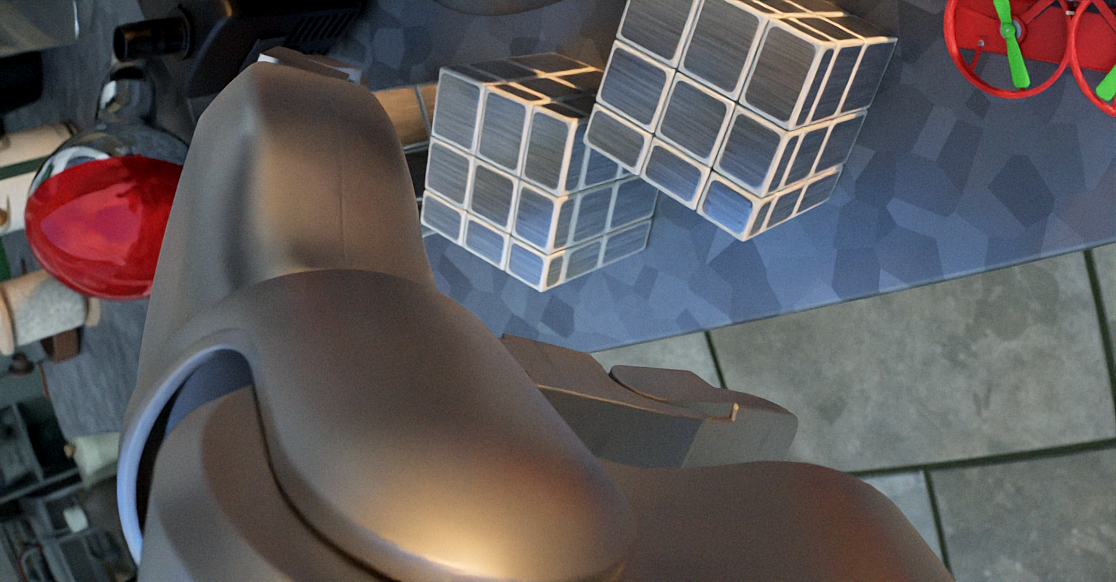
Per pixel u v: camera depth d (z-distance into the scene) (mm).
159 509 69
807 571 84
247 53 350
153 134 453
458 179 293
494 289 380
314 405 80
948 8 215
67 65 643
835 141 248
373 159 144
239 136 135
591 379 159
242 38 337
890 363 1214
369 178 139
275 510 71
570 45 322
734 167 228
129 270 451
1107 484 1035
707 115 229
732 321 310
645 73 238
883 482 1265
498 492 74
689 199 240
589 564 74
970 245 248
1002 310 1089
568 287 353
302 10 345
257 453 78
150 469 111
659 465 160
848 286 278
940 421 1183
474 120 282
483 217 290
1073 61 197
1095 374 1021
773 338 1328
